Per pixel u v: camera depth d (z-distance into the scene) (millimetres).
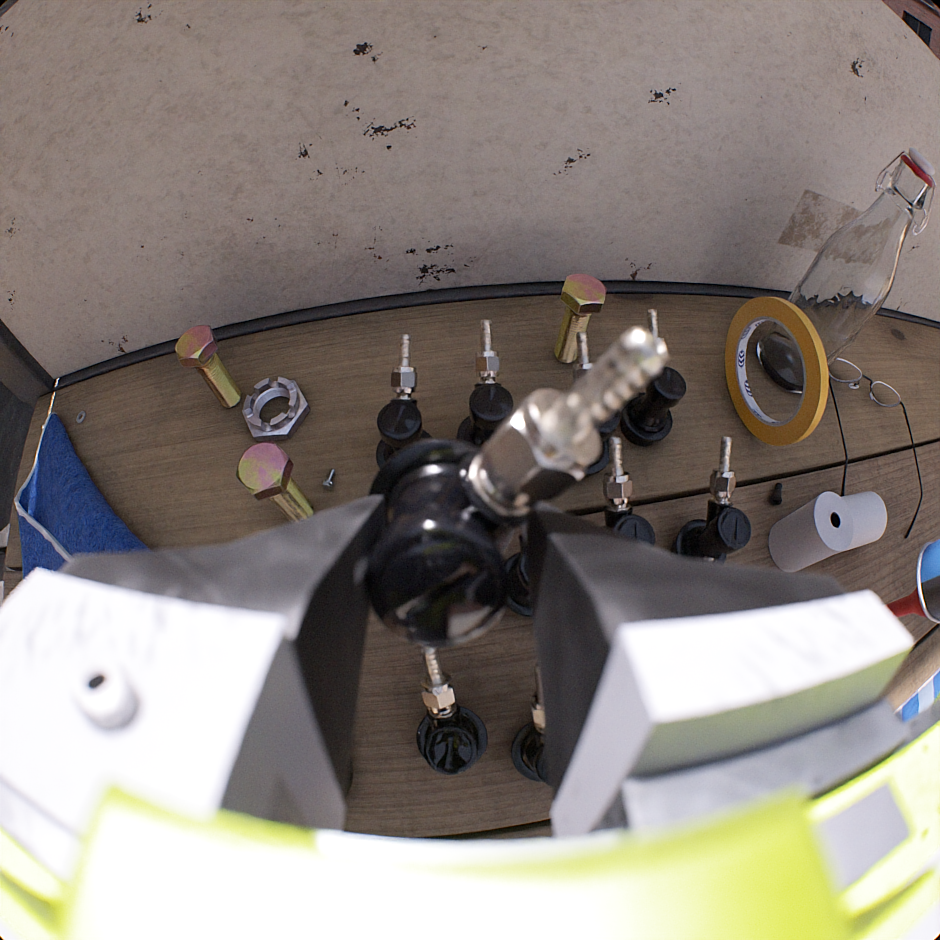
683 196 291
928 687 225
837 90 159
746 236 328
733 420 332
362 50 170
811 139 215
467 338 355
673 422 329
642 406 297
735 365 324
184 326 338
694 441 323
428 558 77
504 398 263
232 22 126
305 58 166
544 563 77
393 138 233
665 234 329
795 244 331
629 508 244
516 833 214
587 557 62
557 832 51
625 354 61
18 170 132
